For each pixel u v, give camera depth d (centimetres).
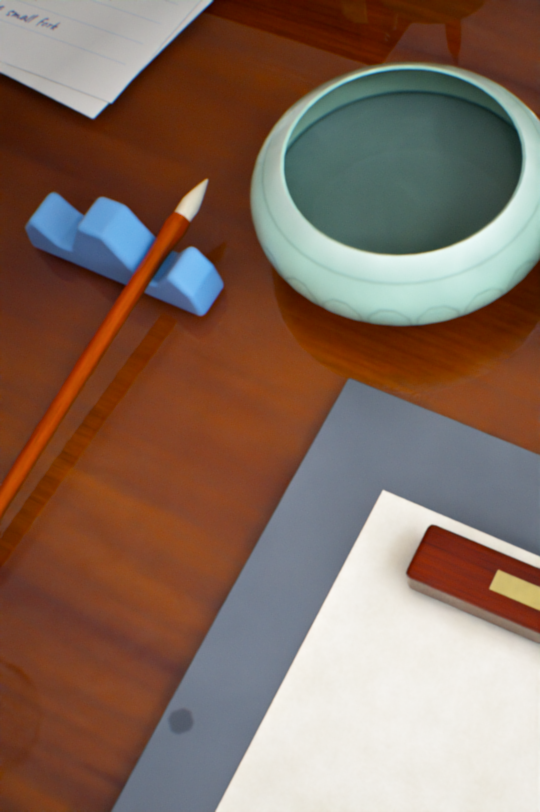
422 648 44.8
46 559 48.0
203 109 57.2
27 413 50.8
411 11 59.2
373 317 47.3
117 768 44.4
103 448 49.9
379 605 45.5
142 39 58.4
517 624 43.2
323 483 47.7
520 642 44.7
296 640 45.2
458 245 45.9
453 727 43.5
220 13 59.9
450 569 43.9
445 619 45.2
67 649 46.4
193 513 48.5
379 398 49.1
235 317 52.2
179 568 47.6
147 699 45.5
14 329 52.5
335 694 44.2
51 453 49.9
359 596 45.7
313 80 57.6
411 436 48.4
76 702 45.5
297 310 52.2
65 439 50.2
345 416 48.9
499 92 49.4
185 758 43.5
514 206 46.6
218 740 43.8
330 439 48.5
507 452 47.9
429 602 45.5
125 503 48.8
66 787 44.2
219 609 46.8
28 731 45.1
